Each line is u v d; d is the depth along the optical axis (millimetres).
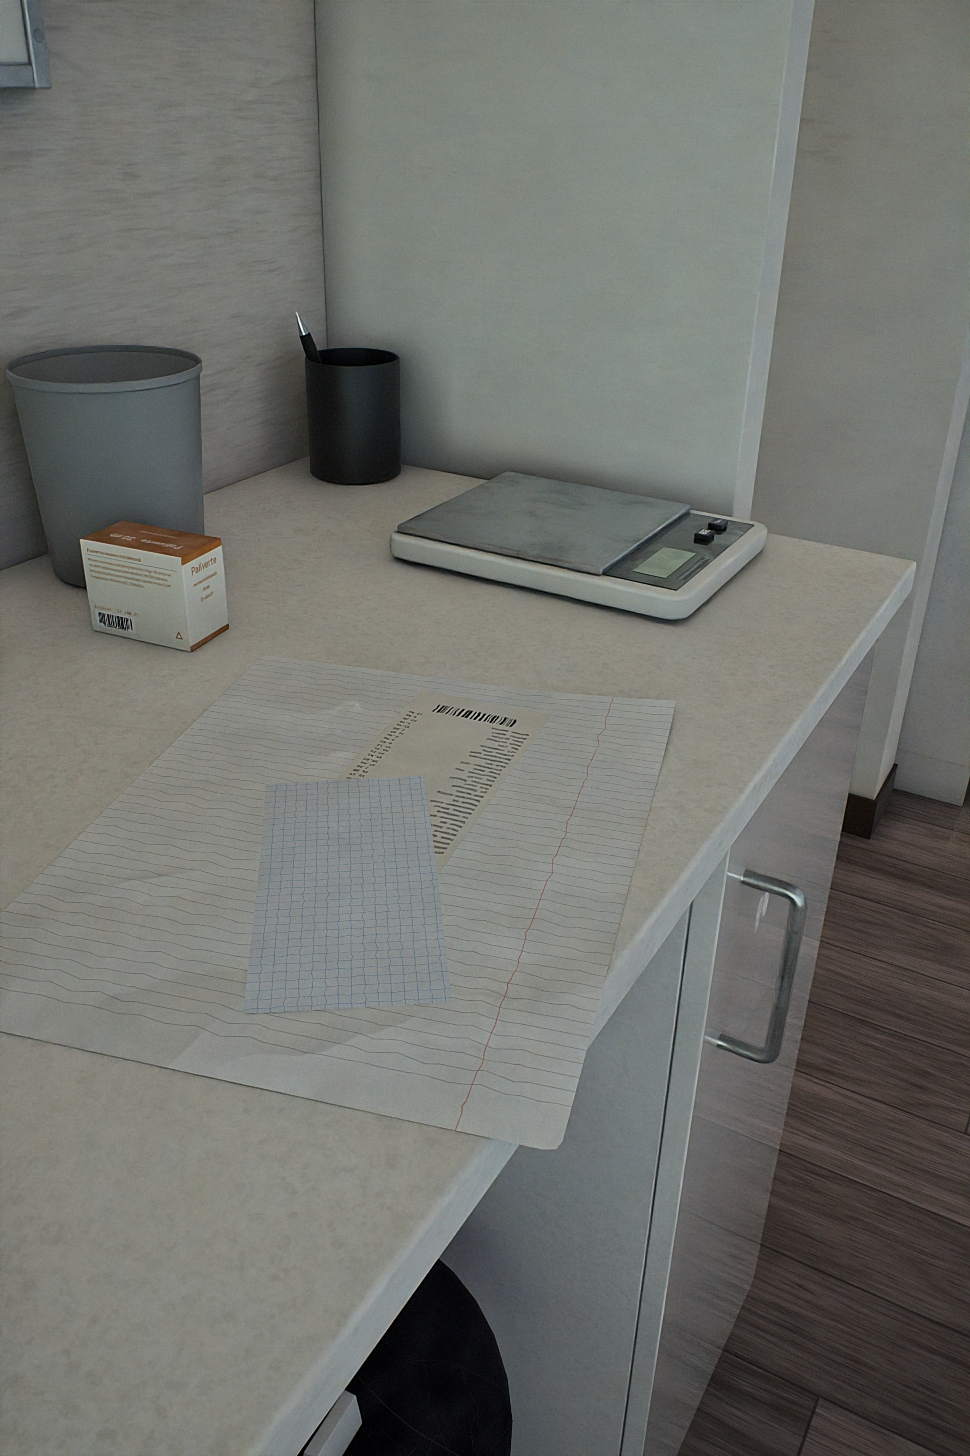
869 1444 1202
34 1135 388
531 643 741
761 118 831
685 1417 1082
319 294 1062
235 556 864
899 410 1867
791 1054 1075
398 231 1006
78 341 843
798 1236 1424
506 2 885
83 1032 430
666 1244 809
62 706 653
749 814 605
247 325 991
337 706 659
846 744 906
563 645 739
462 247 983
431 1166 381
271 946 474
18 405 758
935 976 1853
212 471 999
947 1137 1565
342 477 1018
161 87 849
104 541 711
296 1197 369
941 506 1976
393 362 995
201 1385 314
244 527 921
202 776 590
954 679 2202
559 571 797
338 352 1041
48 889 505
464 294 1000
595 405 982
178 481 786
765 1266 1386
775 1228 1433
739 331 899
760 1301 1345
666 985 712
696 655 731
